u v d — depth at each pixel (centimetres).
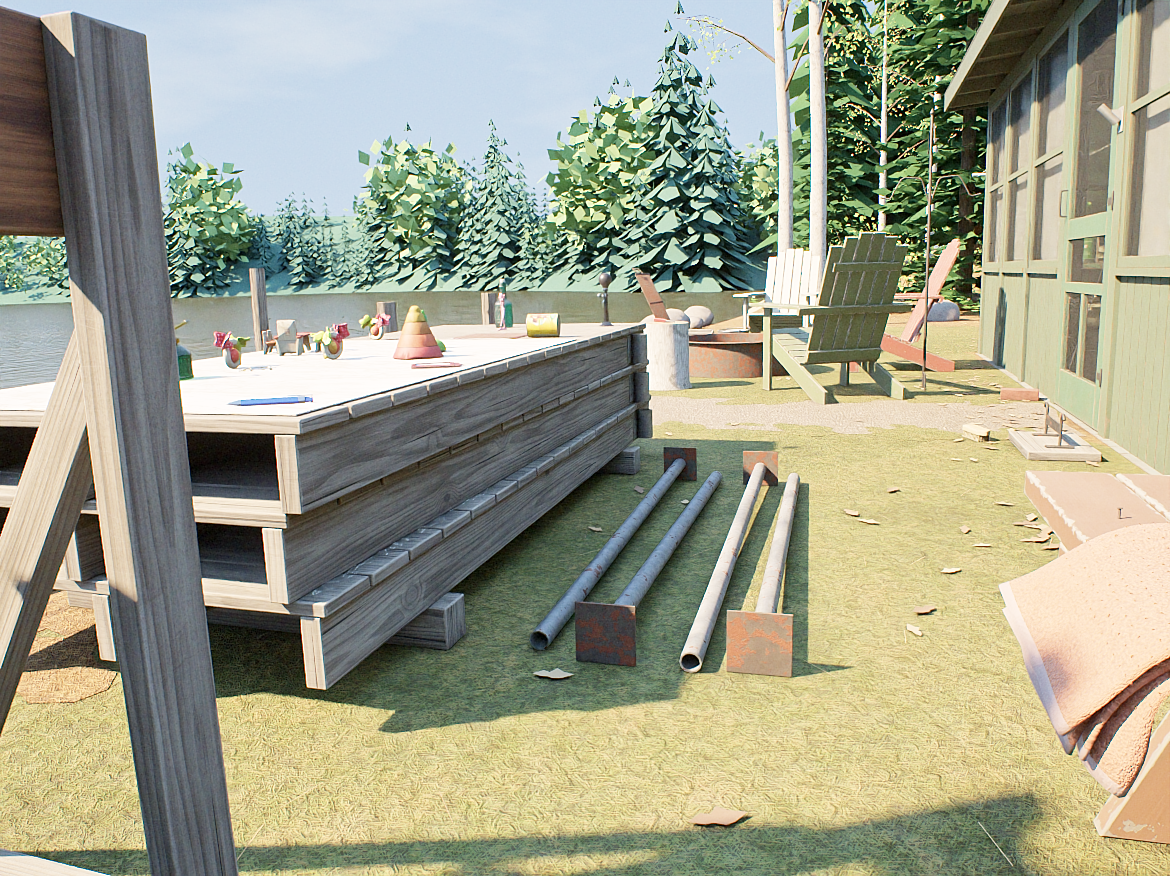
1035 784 124.0
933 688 154.1
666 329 553.2
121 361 80.2
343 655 144.9
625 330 325.7
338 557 150.0
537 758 135.6
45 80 75.5
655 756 135.3
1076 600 74.9
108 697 158.7
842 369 559.4
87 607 202.9
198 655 90.9
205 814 92.1
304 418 131.3
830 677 159.8
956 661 164.4
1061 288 448.9
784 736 139.9
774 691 155.2
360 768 133.9
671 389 558.4
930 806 120.0
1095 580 74.6
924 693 152.4
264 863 111.8
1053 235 475.6
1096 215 385.1
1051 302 480.4
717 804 122.4
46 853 114.1
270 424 131.6
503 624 189.0
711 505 280.8
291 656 175.1
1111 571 74.1
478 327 359.0
